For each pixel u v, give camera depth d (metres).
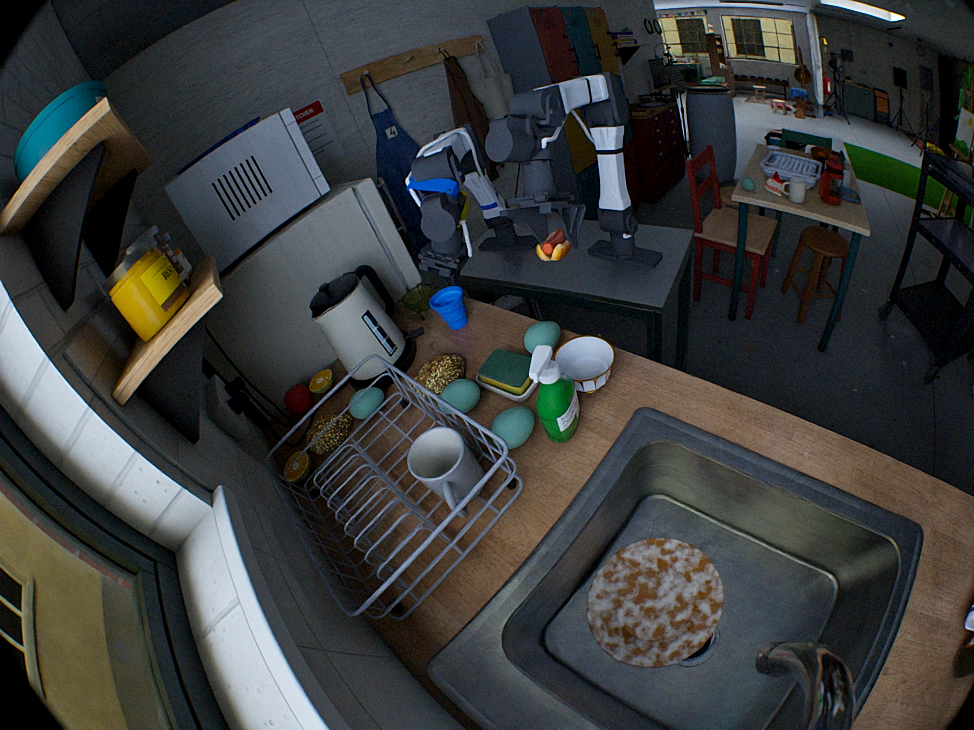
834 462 0.351
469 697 0.299
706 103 2.368
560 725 0.252
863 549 0.280
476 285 1.061
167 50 0.579
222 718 0.122
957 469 0.605
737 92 6.531
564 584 0.458
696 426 0.481
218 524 0.296
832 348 1.360
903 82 2.481
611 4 2.207
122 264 0.226
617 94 0.594
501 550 0.443
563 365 0.594
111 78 0.438
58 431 0.149
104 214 0.313
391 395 0.690
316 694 0.165
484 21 1.558
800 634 0.308
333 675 0.224
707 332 1.725
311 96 1.164
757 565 0.427
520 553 0.433
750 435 0.437
